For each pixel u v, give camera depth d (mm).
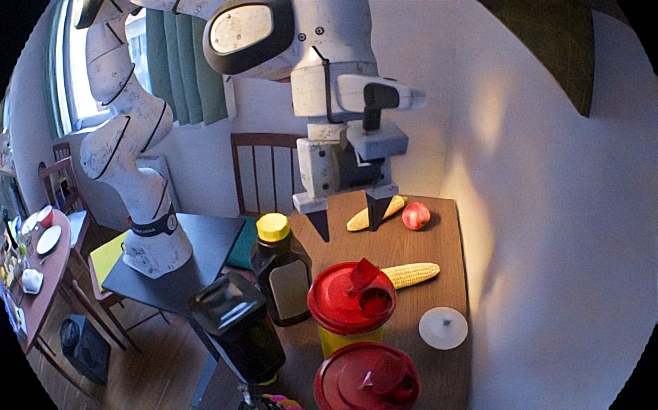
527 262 347
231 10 247
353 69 261
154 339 1346
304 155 307
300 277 505
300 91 279
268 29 247
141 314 1474
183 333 1408
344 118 284
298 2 245
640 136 113
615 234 155
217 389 437
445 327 448
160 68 1056
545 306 268
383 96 254
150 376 1145
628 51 95
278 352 397
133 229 620
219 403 413
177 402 1054
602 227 179
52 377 781
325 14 242
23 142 1276
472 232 678
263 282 483
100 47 387
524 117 388
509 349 335
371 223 353
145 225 602
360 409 247
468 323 576
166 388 1108
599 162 189
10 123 974
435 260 692
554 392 177
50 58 1063
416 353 499
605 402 71
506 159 476
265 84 1208
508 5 174
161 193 617
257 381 377
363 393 257
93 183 1886
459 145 925
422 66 1037
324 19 244
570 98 200
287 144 1307
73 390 830
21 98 1067
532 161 361
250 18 246
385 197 336
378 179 296
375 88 254
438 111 1121
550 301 258
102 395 928
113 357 1178
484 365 412
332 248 740
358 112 267
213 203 1656
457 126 970
